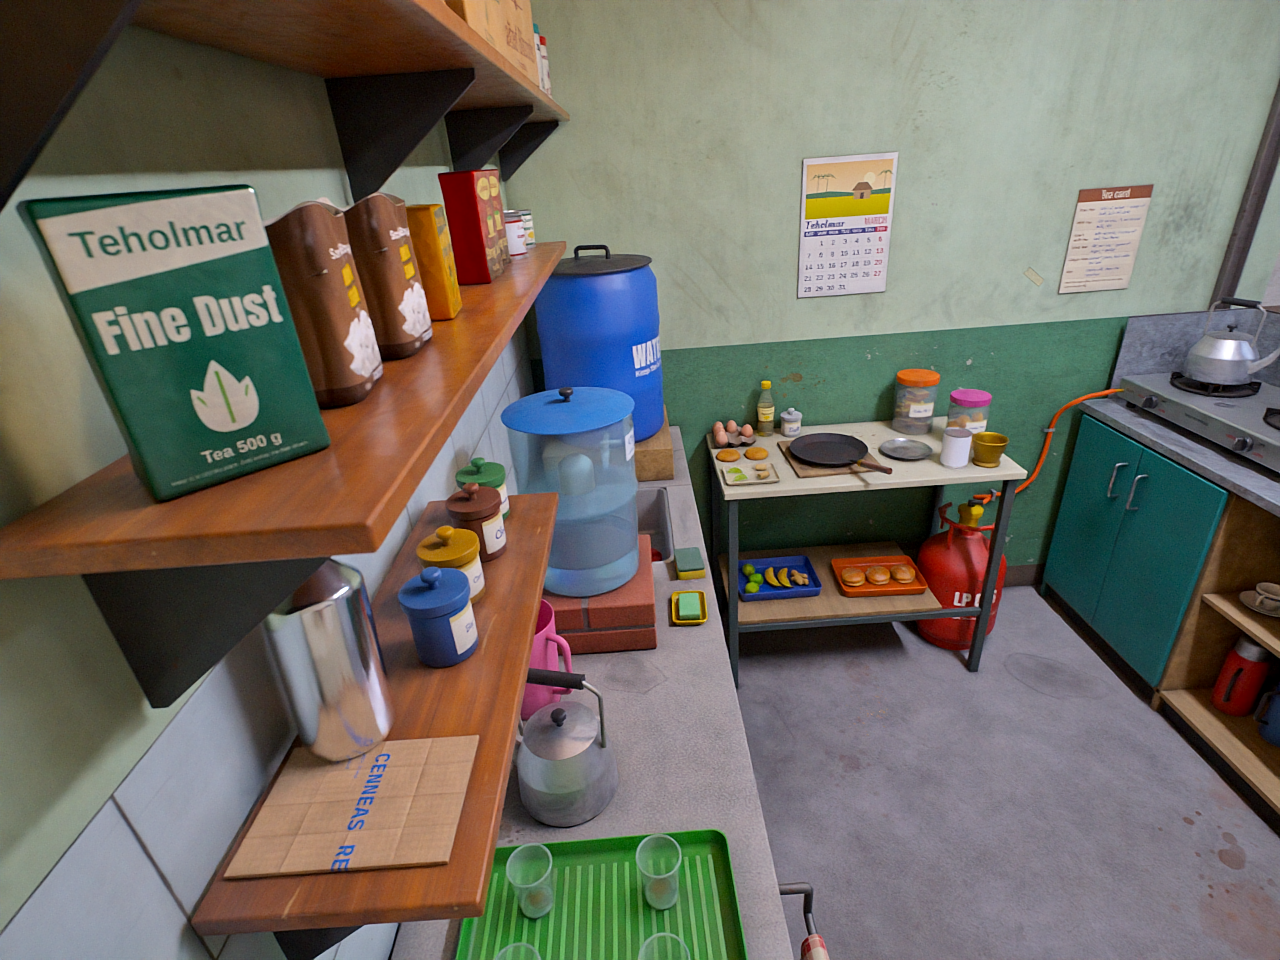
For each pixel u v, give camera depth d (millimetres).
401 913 493
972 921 1630
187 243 358
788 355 2341
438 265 775
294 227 462
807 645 2573
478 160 1409
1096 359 2380
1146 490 2109
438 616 696
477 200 992
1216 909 1618
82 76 302
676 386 2380
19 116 307
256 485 398
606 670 1291
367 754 617
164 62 547
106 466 442
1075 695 2257
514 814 1017
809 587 2414
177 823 501
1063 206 2146
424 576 700
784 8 1887
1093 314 2307
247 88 667
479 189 1003
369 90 827
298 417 424
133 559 350
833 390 2404
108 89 485
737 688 2390
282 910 495
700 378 2369
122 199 333
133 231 340
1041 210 2149
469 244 1016
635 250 2169
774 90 1977
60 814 405
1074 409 2465
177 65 563
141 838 466
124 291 344
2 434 385
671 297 2239
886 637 2584
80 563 351
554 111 1571
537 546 945
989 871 1738
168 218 348
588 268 1808
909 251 2195
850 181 2089
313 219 468
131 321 349
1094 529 2368
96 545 346
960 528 2301
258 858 529
